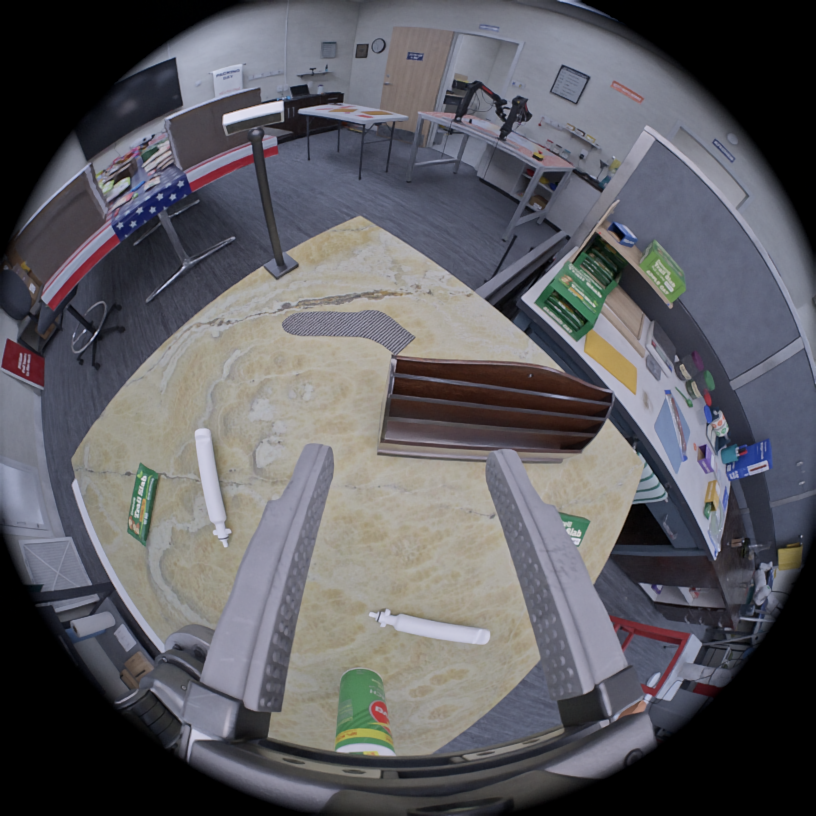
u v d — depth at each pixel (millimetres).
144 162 749
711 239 372
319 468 93
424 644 300
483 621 324
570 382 312
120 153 948
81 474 259
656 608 1072
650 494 576
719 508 507
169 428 352
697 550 524
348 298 501
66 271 390
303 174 2187
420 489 394
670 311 661
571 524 388
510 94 1614
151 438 337
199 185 739
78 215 330
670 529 627
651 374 636
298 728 185
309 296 490
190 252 1579
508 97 1664
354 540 351
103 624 358
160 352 395
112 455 301
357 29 1325
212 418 376
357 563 339
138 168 730
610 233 577
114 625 433
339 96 2372
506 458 104
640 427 550
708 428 625
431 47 1360
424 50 1427
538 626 51
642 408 574
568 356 654
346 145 2672
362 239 575
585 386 319
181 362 397
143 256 1509
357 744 105
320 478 91
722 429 572
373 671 266
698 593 688
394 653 288
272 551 59
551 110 1517
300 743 164
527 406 351
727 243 326
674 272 457
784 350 261
